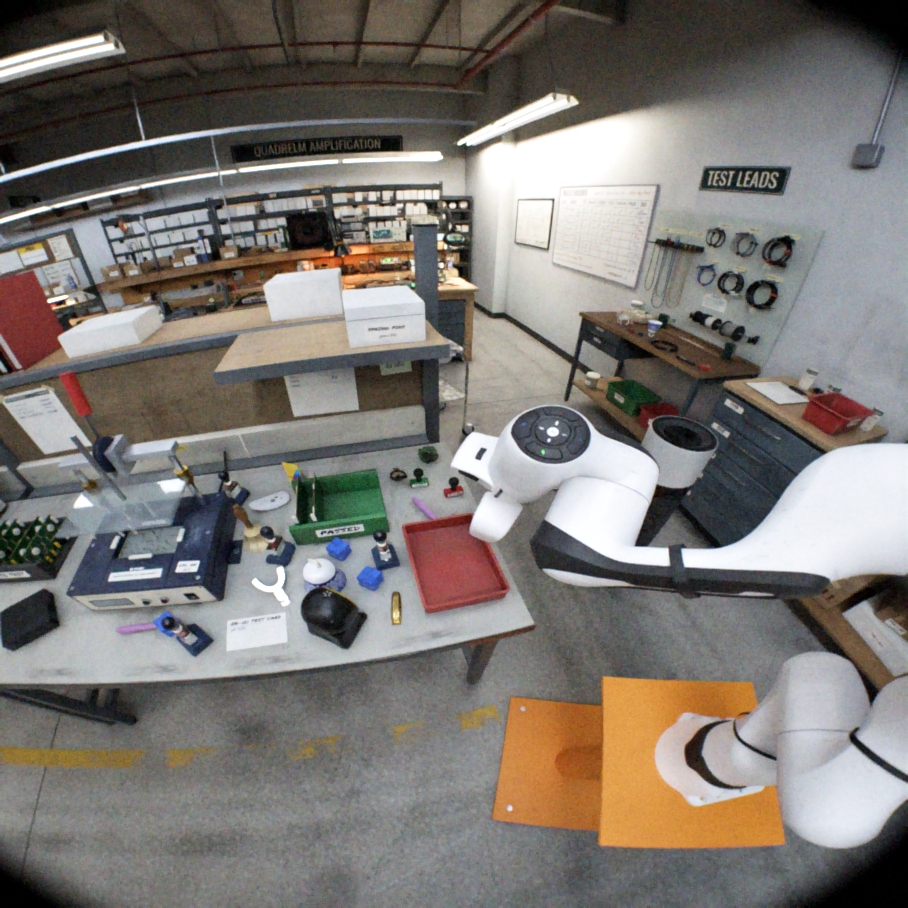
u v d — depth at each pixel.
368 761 1.026
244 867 0.694
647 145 1.987
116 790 0.826
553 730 1.096
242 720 1.120
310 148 4.113
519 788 0.931
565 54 2.257
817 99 0.957
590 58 2.046
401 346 0.757
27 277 0.793
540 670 1.313
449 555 0.829
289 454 1.152
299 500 0.873
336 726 1.131
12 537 0.727
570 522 0.334
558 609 1.548
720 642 1.325
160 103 2.734
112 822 0.733
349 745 1.073
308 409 1.110
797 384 1.526
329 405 1.118
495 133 3.179
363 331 0.736
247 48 1.822
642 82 1.762
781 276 1.490
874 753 0.184
